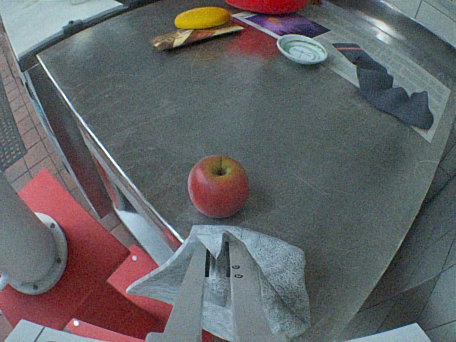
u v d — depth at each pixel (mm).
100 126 380
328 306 265
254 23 585
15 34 541
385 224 324
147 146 365
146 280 238
